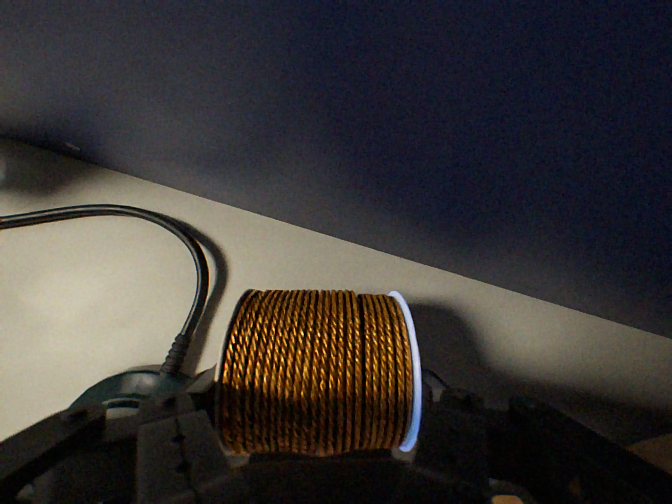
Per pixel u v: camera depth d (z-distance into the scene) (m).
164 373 0.142
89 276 0.163
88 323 0.157
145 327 0.158
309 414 0.094
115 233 0.171
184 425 0.055
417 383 0.095
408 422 0.097
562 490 0.071
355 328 0.102
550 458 0.071
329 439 0.095
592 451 0.058
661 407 0.166
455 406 0.076
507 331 0.172
